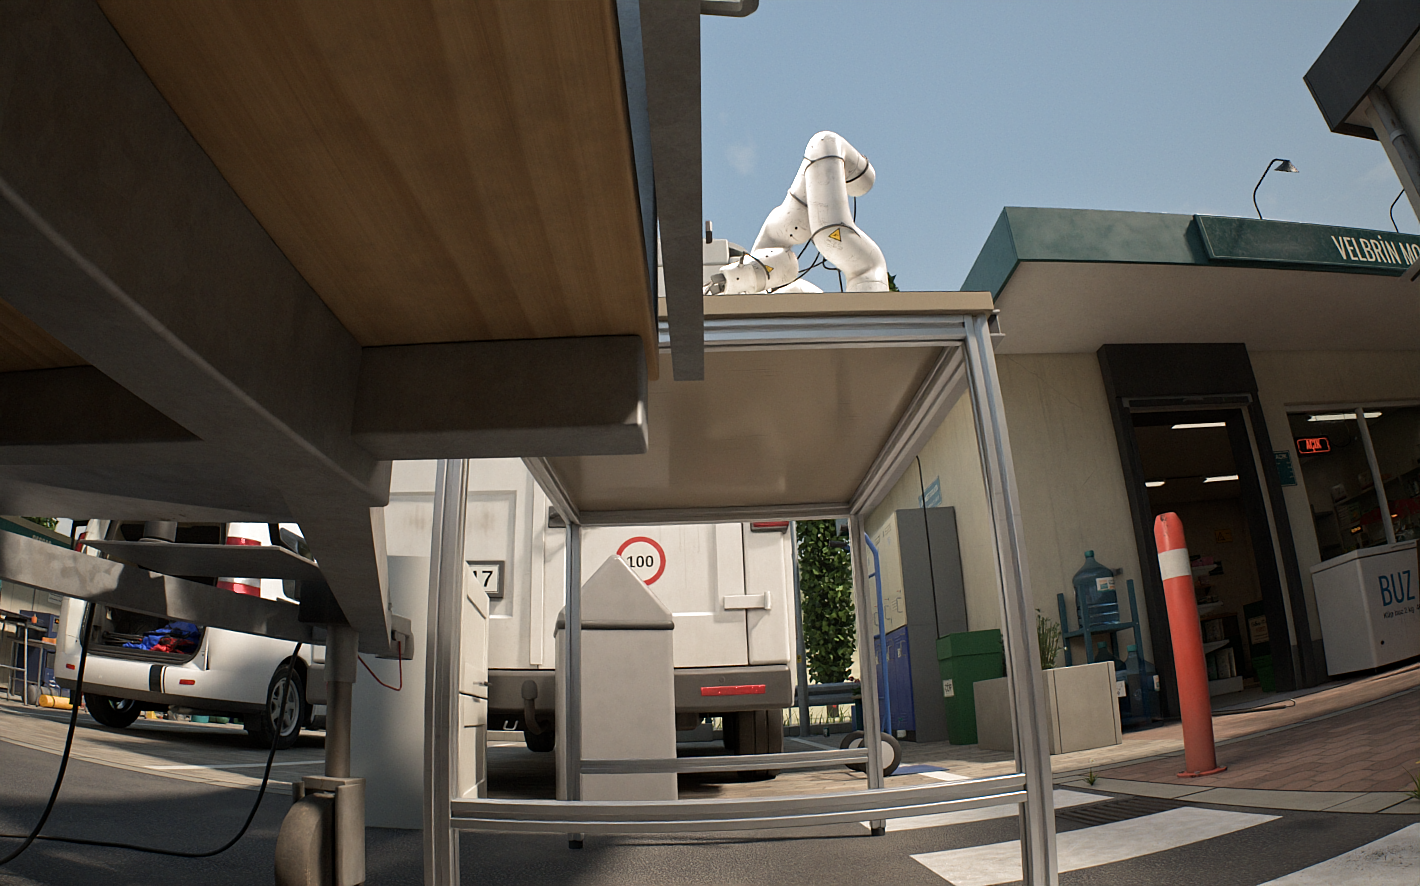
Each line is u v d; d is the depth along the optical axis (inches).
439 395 14.64
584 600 97.11
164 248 8.51
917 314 42.51
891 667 247.14
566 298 13.83
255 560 34.61
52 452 14.70
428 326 14.50
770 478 70.03
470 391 14.67
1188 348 205.30
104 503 25.49
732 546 120.58
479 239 11.98
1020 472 197.37
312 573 37.52
